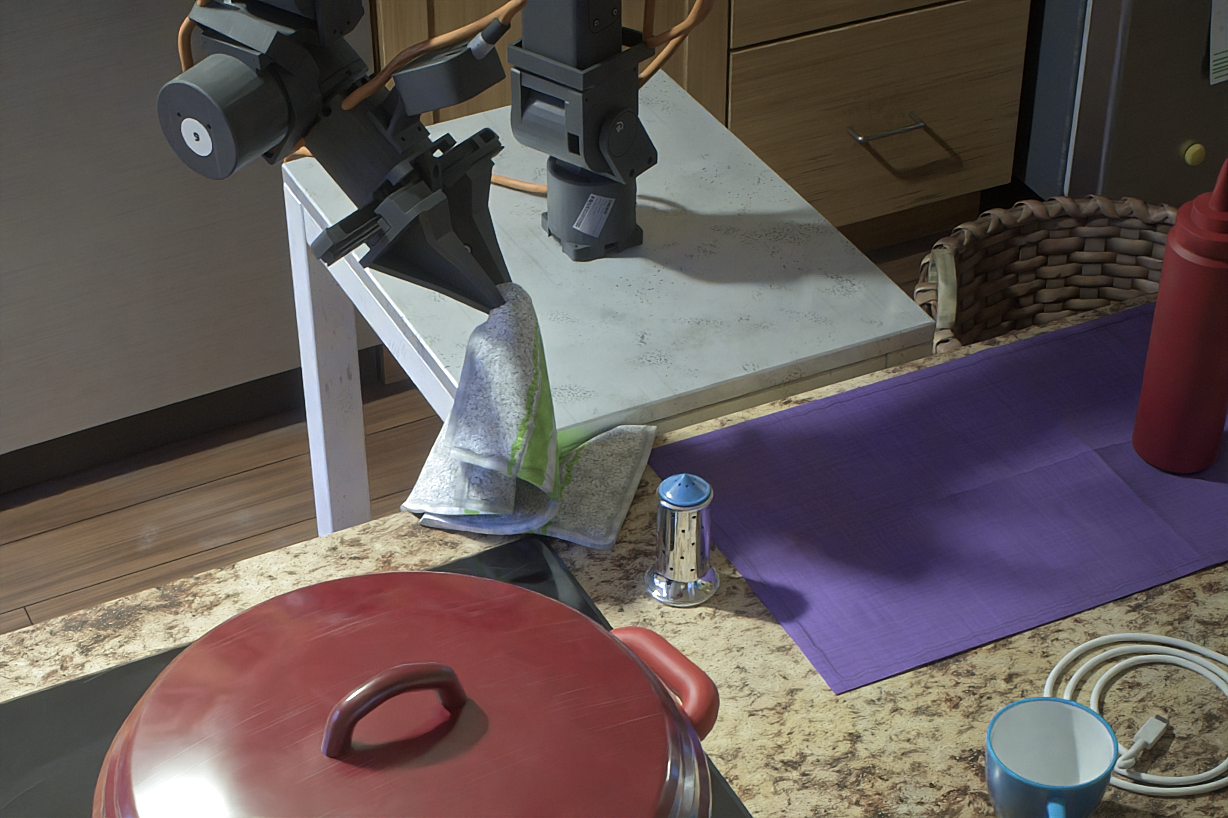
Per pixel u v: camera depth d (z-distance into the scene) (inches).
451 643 41.70
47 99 100.77
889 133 116.93
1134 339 59.35
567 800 39.01
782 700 50.97
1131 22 111.59
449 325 60.98
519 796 39.01
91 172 104.03
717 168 65.62
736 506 55.63
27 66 99.33
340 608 42.84
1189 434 54.35
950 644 51.72
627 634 44.27
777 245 62.62
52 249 105.98
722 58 111.90
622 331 60.25
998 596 52.74
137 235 107.14
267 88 49.71
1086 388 57.99
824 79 114.92
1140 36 112.41
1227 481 55.06
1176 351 52.98
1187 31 113.26
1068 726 47.30
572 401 58.27
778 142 116.59
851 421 57.64
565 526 55.08
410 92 49.18
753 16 110.85
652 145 60.73
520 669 41.12
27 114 100.90
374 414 119.85
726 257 62.36
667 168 65.79
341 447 73.61
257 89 49.58
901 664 51.39
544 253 63.08
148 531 114.60
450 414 55.54
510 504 53.51
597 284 61.85
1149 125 116.65
